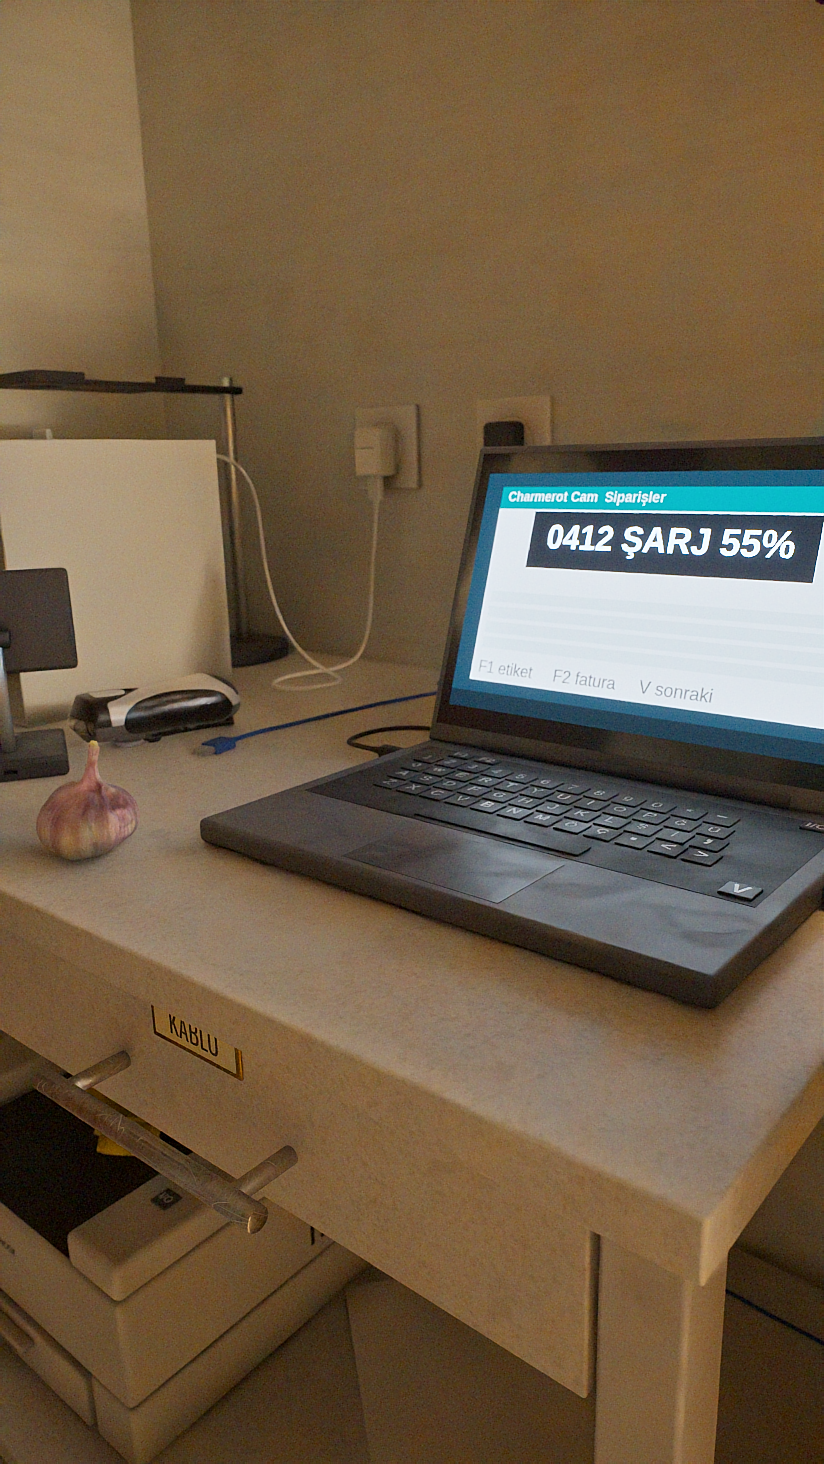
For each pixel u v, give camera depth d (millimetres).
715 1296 362
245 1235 830
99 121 1170
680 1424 355
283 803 619
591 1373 382
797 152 765
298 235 1091
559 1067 374
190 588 993
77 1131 933
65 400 1189
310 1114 453
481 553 740
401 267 1015
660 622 649
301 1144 462
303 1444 803
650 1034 394
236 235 1148
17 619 741
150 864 574
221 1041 482
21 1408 839
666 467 657
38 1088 524
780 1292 937
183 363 1251
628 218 858
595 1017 407
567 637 689
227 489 1153
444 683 750
